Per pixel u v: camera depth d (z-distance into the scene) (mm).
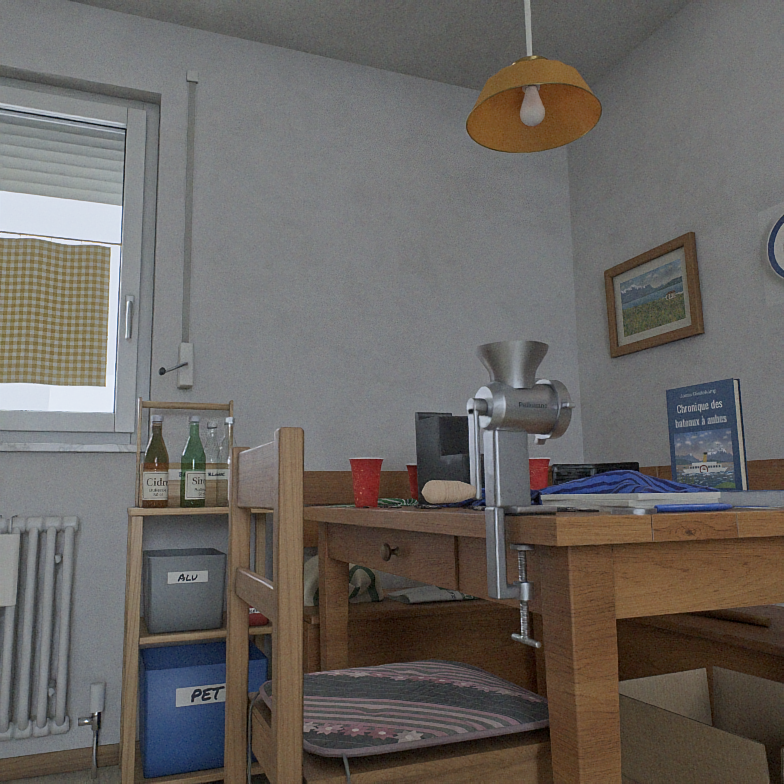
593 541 799
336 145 2641
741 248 2166
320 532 1831
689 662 1711
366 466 1569
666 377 2439
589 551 854
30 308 2229
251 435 2373
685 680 1365
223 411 2351
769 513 902
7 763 1986
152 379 2282
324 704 992
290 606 823
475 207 2828
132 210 2383
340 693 1036
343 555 1671
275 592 832
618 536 812
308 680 1111
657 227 2509
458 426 1703
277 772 794
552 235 2949
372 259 2629
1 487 2083
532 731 952
